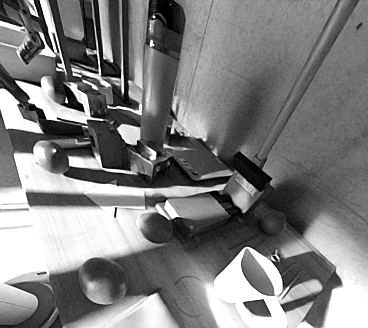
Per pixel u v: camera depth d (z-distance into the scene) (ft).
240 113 1.540
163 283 0.807
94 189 1.034
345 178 1.124
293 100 0.623
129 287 0.746
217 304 0.828
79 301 0.655
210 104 1.763
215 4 1.388
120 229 0.919
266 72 1.270
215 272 0.941
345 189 1.143
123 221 0.958
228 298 0.791
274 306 0.607
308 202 1.350
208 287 0.870
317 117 1.129
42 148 0.823
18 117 1.241
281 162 1.407
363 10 0.849
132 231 0.936
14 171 4.523
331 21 0.451
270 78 1.263
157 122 1.244
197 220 0.975
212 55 1.560
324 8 0.945
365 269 1.208
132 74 2.754
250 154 1.602
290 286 1.036
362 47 0.890
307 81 0.566
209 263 0.967
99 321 0.636
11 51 1.423
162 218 0.800
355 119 0.997
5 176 4.339
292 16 1.057
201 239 1.000
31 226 3.756
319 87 1.071
